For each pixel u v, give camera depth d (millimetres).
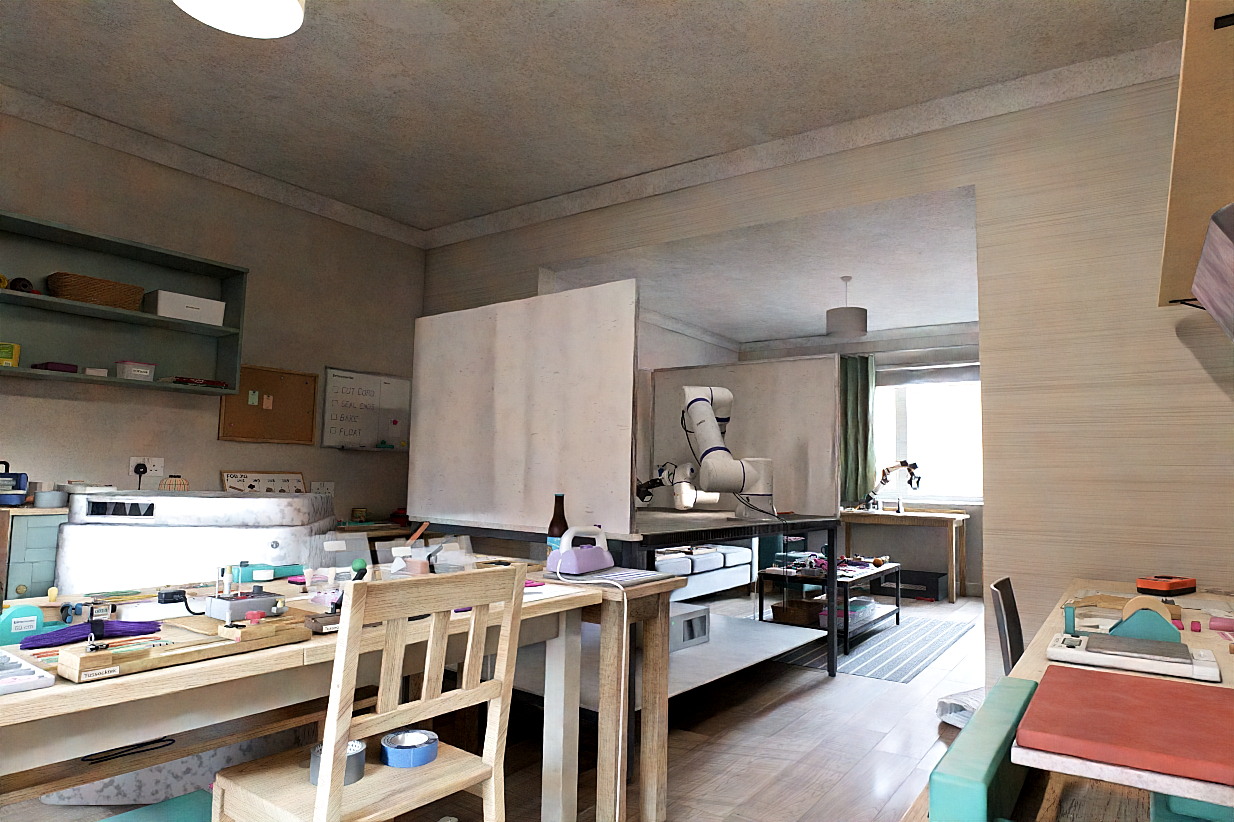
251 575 2044
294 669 1370
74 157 3198
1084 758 492
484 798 1554
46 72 2838
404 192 4057
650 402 4954
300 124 3265
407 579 1337
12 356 2888
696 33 2535
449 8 2422
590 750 2851
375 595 1283
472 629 1475
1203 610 1901
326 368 4181
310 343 4115
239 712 1282
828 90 2890
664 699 2295
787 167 3374
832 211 3244
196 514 2326
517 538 2959
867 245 4807
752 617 5626
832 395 4188
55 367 2942
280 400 3946
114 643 1300
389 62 2753
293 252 4047
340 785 1254
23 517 2612
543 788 1976
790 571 4729
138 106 3111
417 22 2501
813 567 4762
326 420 4173
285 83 2914
